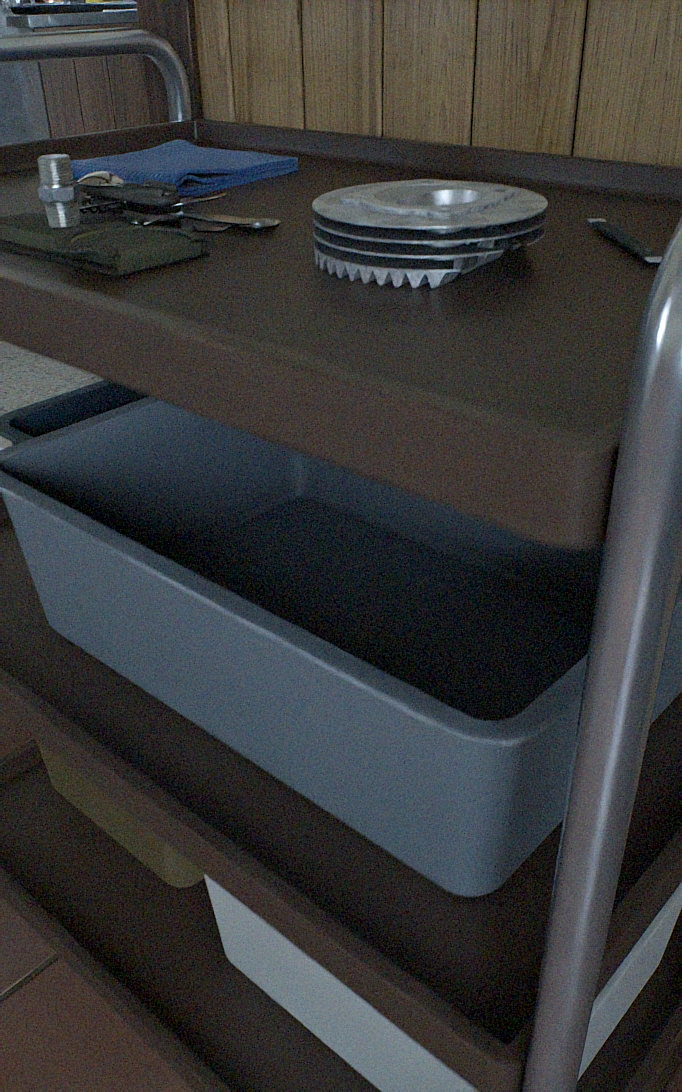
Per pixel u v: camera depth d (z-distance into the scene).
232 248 0.617
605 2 0.756
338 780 0.612
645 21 0.742
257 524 0.989
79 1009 1.059
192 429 0.914
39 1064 1.005
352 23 0.922
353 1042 0.804
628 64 0.764
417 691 0.509
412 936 0.564
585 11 0.774
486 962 0.548
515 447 0.308
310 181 0.820
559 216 0.680
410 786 0.556
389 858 0.614
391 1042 0.750
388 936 0.564
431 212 0.525
